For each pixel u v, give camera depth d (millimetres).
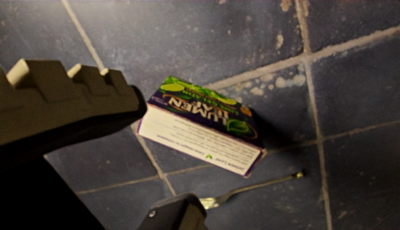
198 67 181
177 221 64
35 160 416
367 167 209
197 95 163
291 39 162
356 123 188
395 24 148
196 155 135
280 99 186
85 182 268
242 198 249
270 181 222
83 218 1599
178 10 161
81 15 171
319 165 214
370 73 167
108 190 270
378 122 185
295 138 203
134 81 194
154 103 125
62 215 1613
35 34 183
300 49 164
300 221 257
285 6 152
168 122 126
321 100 182
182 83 175
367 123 187
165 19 166
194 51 175
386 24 149
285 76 176
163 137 132
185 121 124
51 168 421
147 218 74
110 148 236
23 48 191
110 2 164
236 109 171
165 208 74
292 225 262
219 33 166
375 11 146
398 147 194
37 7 172
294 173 223
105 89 60
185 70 183
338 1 146
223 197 236
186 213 69
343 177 218
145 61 184
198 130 126
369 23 150
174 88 159
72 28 177
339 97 179
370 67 164
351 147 200
